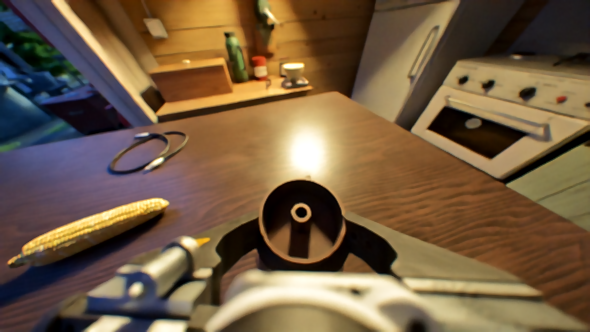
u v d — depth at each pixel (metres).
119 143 0.462
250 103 0.758
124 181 0.336
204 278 0.053
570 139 0.523
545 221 0.220
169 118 0.681
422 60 0.787
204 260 0.062
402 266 0.056
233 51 0.820
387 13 0.888
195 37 0.819
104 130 2.307
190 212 0.267
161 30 0.731
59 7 0.448
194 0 0.730
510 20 0.834
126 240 0.237
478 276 0.050
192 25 0.785
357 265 0.194
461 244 0.205
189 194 0.297
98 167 0.379
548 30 0.720
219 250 0.079
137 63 0.813
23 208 0.296
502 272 0.052
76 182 0.343
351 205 0.258
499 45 0.863
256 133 0.457
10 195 0.325
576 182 0.482
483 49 0.850
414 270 0.054
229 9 0.790
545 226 0.215
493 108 0.649
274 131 0.459
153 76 0.667
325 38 1.036
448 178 0.288
